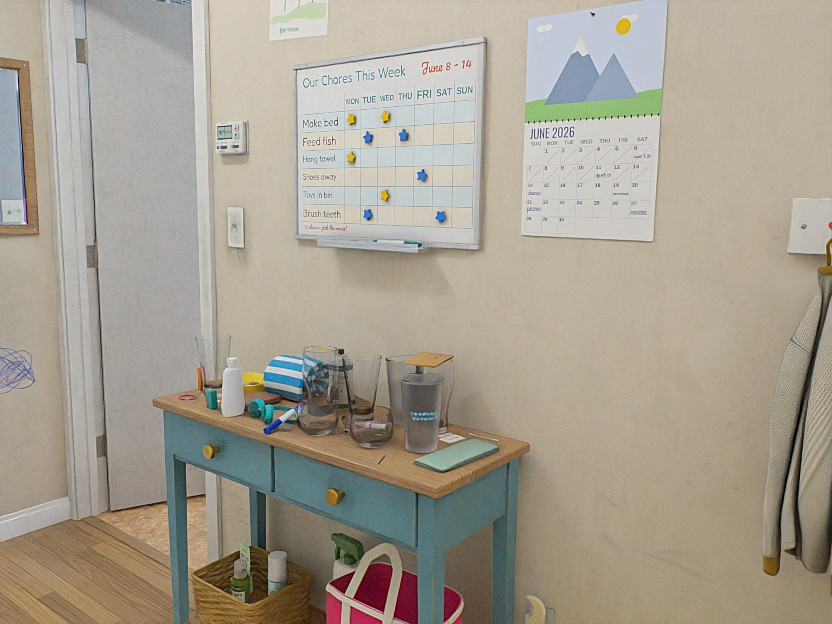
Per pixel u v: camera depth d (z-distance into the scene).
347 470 1.446
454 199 1.609
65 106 2.714
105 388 2.907
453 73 1.576
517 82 1.493
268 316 2.058
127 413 2.962
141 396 2.981
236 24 2.013
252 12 1.968
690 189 1.301
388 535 1.395
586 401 1.472
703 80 1.268
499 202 1.549
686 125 1.294
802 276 1.204
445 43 1.576
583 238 1.439
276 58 1.929
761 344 1.254
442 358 1.588
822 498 1.113
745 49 1.221
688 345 1.332
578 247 1.447
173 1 3.064
